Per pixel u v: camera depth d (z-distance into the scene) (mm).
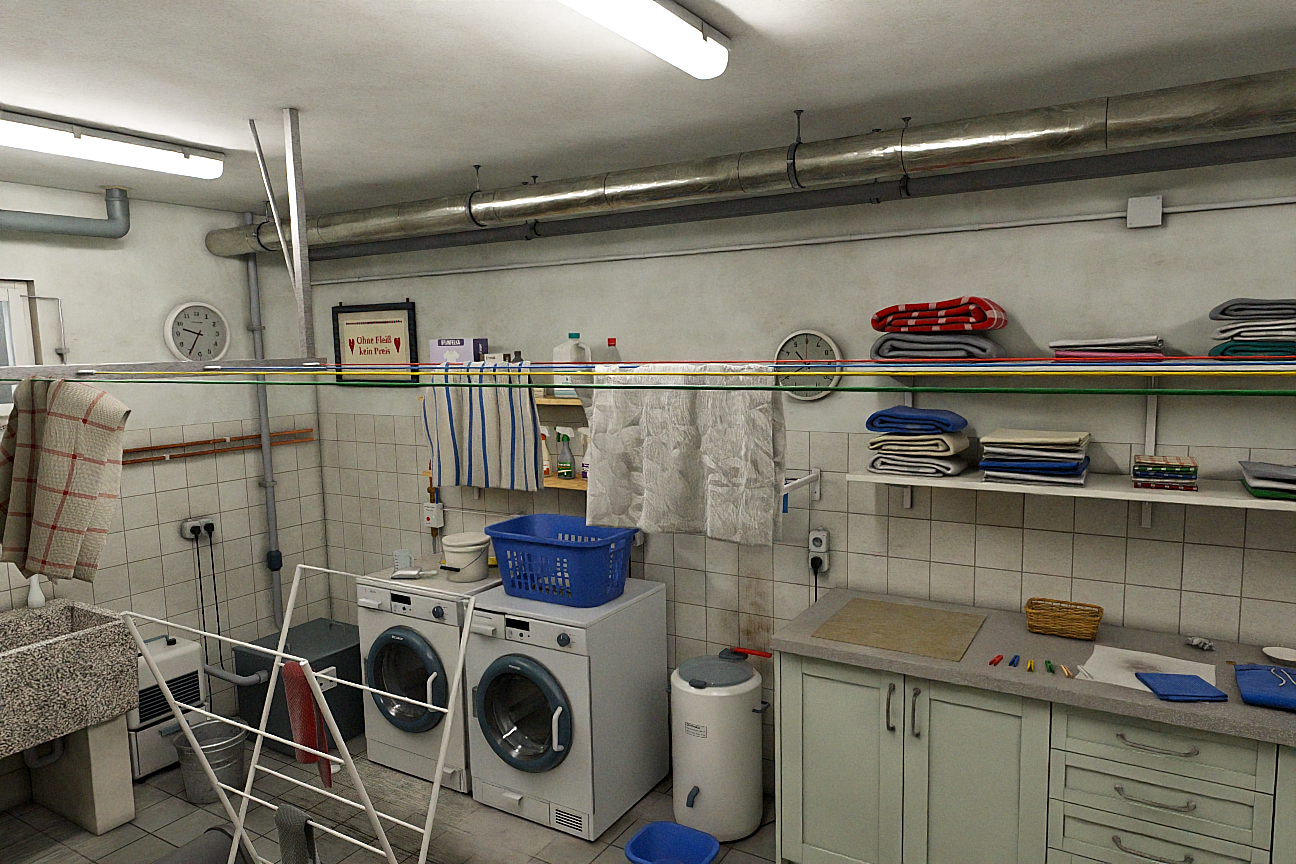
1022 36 1950
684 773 3100
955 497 2907
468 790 3459
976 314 2529
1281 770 2022
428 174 3346
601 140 2845
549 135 2763
